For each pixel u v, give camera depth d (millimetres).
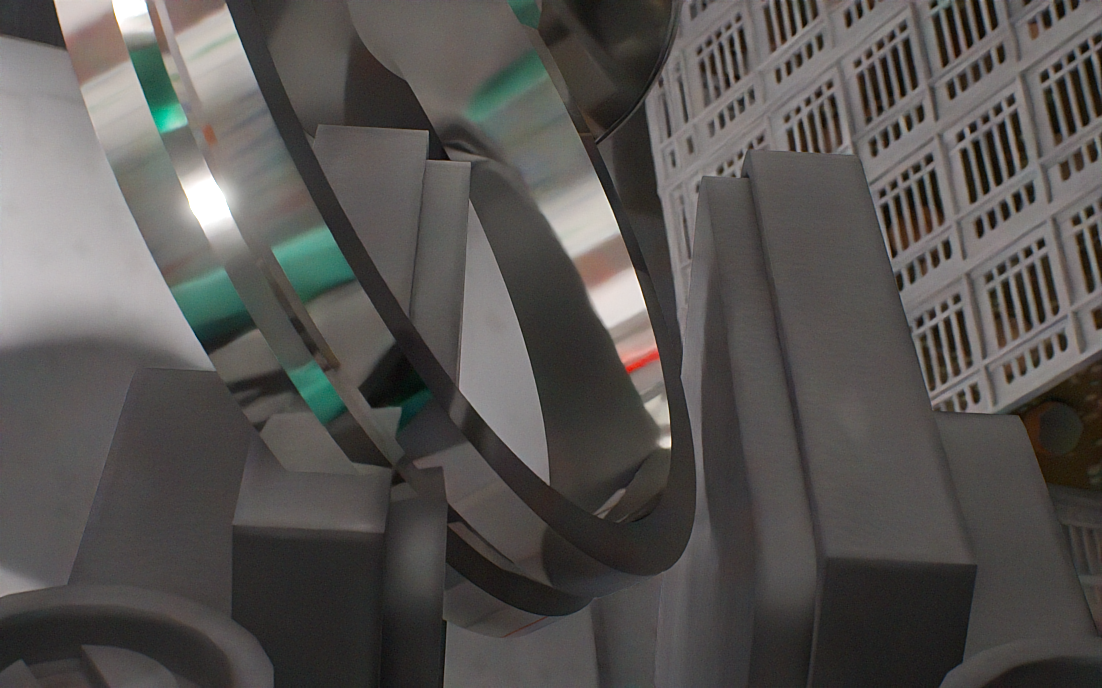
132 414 111
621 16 125
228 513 104
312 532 88
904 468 94
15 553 1959
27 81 2144
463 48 122
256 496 89
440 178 119
